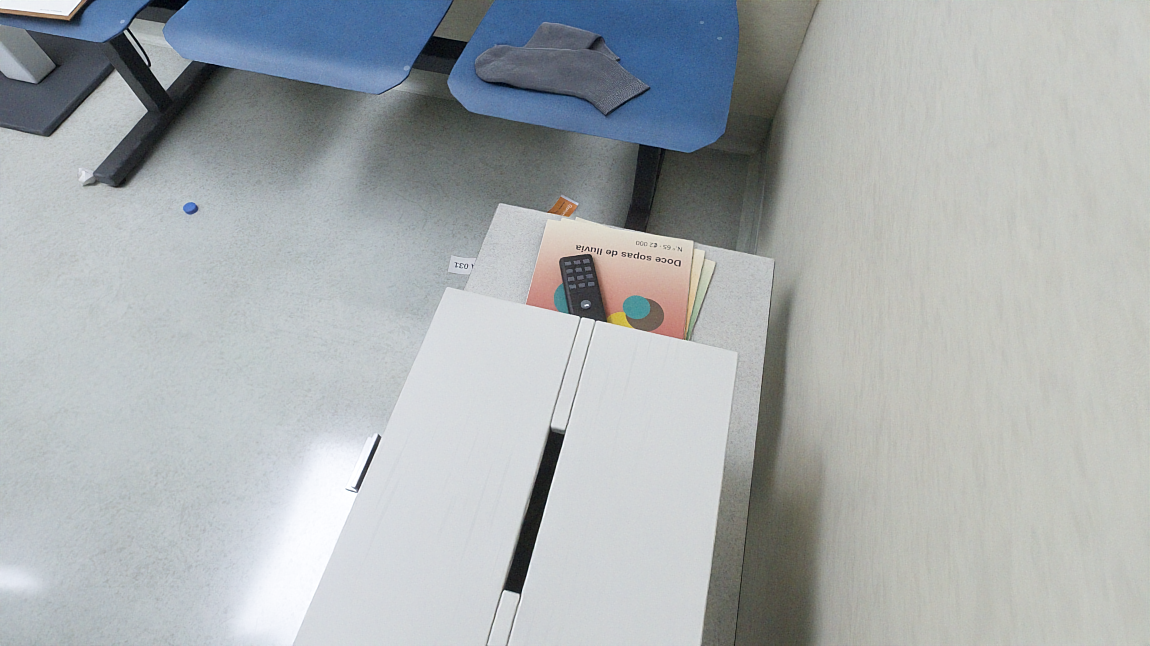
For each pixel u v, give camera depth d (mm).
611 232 816
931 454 378
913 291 457
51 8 1060
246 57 1031
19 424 1151
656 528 391
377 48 1024
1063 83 327
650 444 419
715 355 454
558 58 1002
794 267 871
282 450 1130
